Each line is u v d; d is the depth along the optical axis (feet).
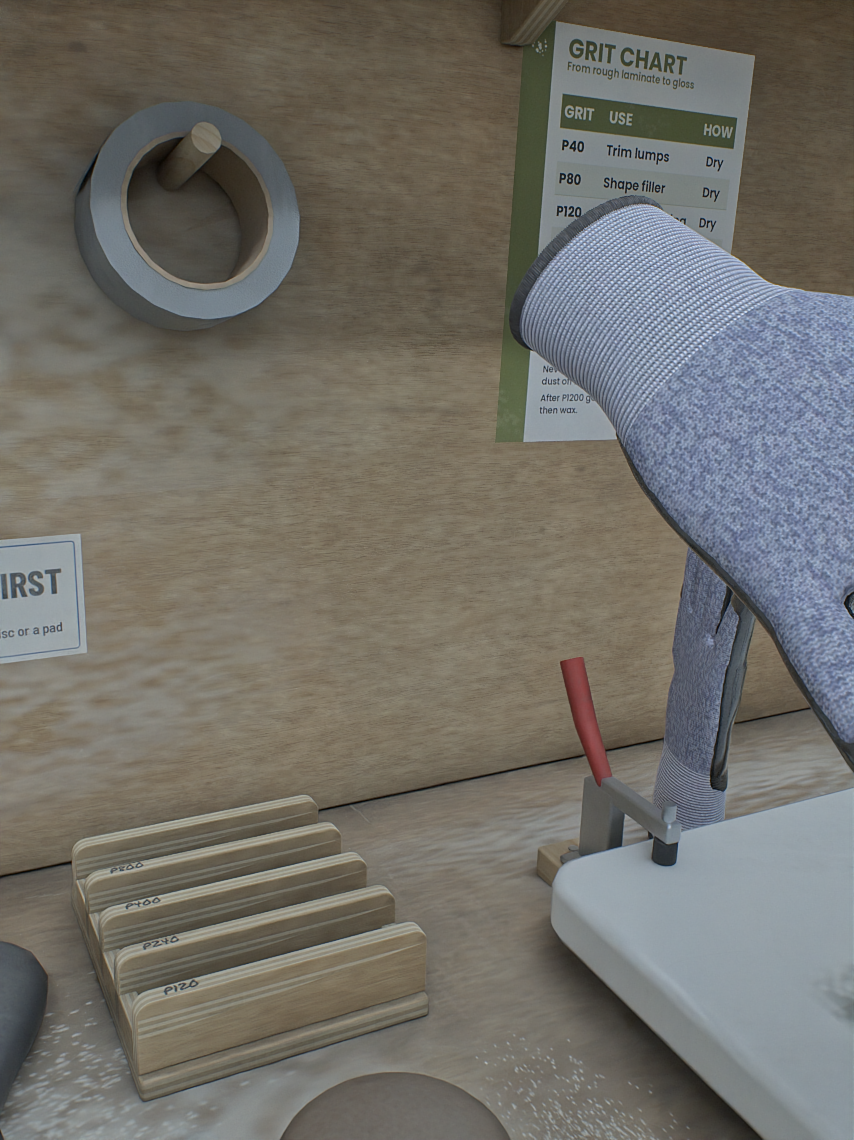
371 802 2.651
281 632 2.427
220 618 2.354
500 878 2.350
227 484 2.283
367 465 2.415
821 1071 1.550
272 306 2.229
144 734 2.345
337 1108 1.123
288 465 2.333
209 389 2.215
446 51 2.253
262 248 1.983
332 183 2.219
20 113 1.938
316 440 2.347
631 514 2.779
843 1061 1.571
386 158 2.255
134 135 1.874
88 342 2.088
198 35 2.035
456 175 2.333
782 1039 1.611
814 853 2.116
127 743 2.333
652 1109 1.730
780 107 2.661
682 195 2.598
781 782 2.818
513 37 2.258
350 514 2.428
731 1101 1.607
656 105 2.504
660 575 2.874
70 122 1.977
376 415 2.394
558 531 2.691
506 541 2.631
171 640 2.317
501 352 2.492
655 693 2.974
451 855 2.432
